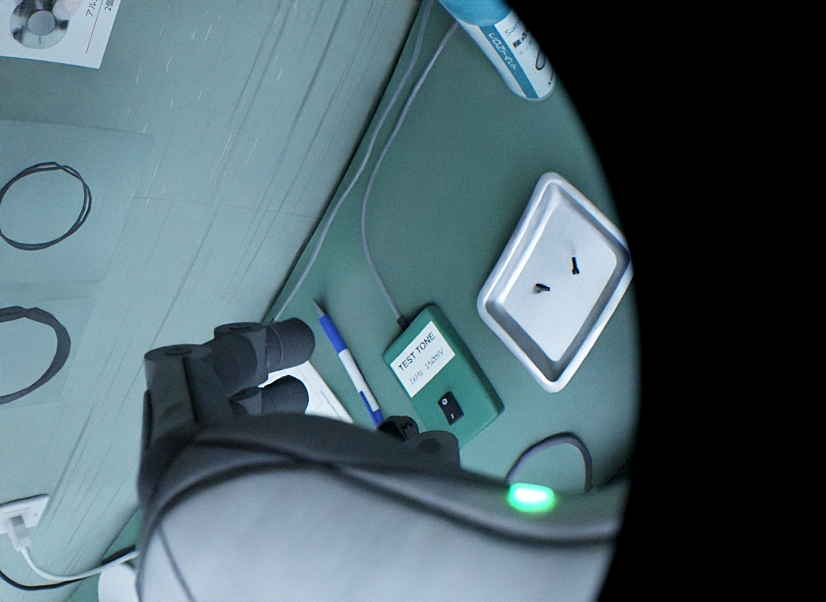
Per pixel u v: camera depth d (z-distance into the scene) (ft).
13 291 1.133
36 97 0.806
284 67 0.910
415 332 1.014
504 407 0.850
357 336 1.252
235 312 1.536
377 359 1.200
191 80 0.877
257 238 1.313
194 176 1.073
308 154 1.138
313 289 1.369
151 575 0.218
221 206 1.174
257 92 0.945
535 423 0.780
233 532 0.167
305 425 0.178
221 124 0.985
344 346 1.276
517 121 0.682
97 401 1.597
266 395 0.495
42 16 0.549
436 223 0.969
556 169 0.626
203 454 0.206
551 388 0.694
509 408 0.847
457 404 0.913
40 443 1.650
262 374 0.450
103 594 2.640
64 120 0.862
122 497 2.273
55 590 3.052
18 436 1.571
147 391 0.395
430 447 0.357
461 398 0.913
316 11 0.807
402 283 1.095
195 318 1.476
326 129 1.090
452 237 0.936
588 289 0.610
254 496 0.167
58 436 1.661
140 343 1.461
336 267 1.282
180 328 1.483
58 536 2.336
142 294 1.307
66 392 1.497
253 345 0.440
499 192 0.786
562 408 0.710
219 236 1.252
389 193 1.075
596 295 0.592
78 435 1.706
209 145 1.019
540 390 0.765
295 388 0.498
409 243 1.054
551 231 0.674
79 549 2.598
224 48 0.837
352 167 1.160
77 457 1.818
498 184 0.783
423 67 0.865
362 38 0.888
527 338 0.777
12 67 0.747
